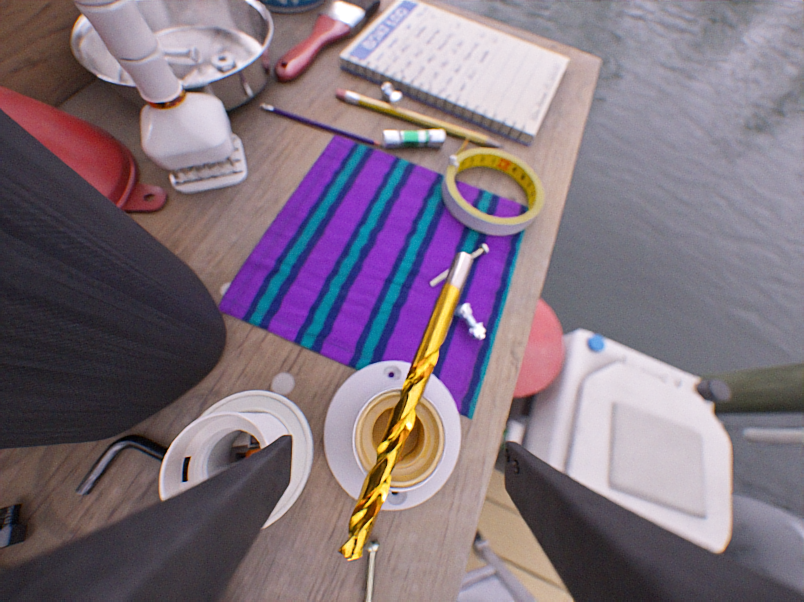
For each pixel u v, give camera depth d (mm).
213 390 173
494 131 275
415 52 294
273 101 267
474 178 252
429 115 277
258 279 200
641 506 587
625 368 694
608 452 621
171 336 134
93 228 100
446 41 306
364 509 106
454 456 162
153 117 186
